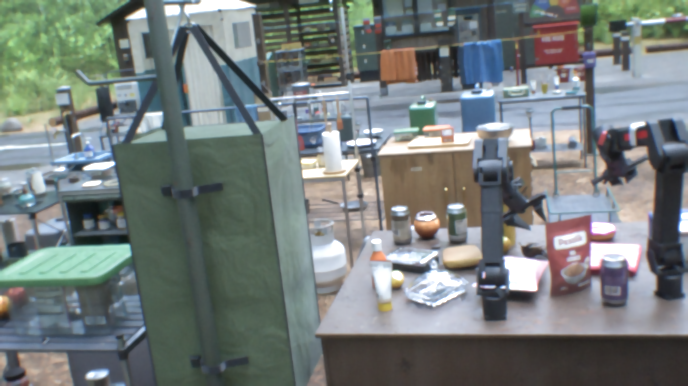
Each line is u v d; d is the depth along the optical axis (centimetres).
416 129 458.2
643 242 223.7
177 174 185.1
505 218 219.9
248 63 892.5
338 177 437.5
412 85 1644.8
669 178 174.8
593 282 197.9
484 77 772.0
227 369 204.8
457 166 416.4
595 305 183.5
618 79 1351.2
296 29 1886.0
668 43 1761.0
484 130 413.5
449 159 416.5
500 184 182.3
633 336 166.9
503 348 176.2
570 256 190.4
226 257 195.9
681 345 166.0
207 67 830.1
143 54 866.6
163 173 194.0
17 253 532.8
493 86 1456.9
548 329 173.4
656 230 181.6
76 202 483.7
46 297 224.2
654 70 1427.0
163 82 179.6
